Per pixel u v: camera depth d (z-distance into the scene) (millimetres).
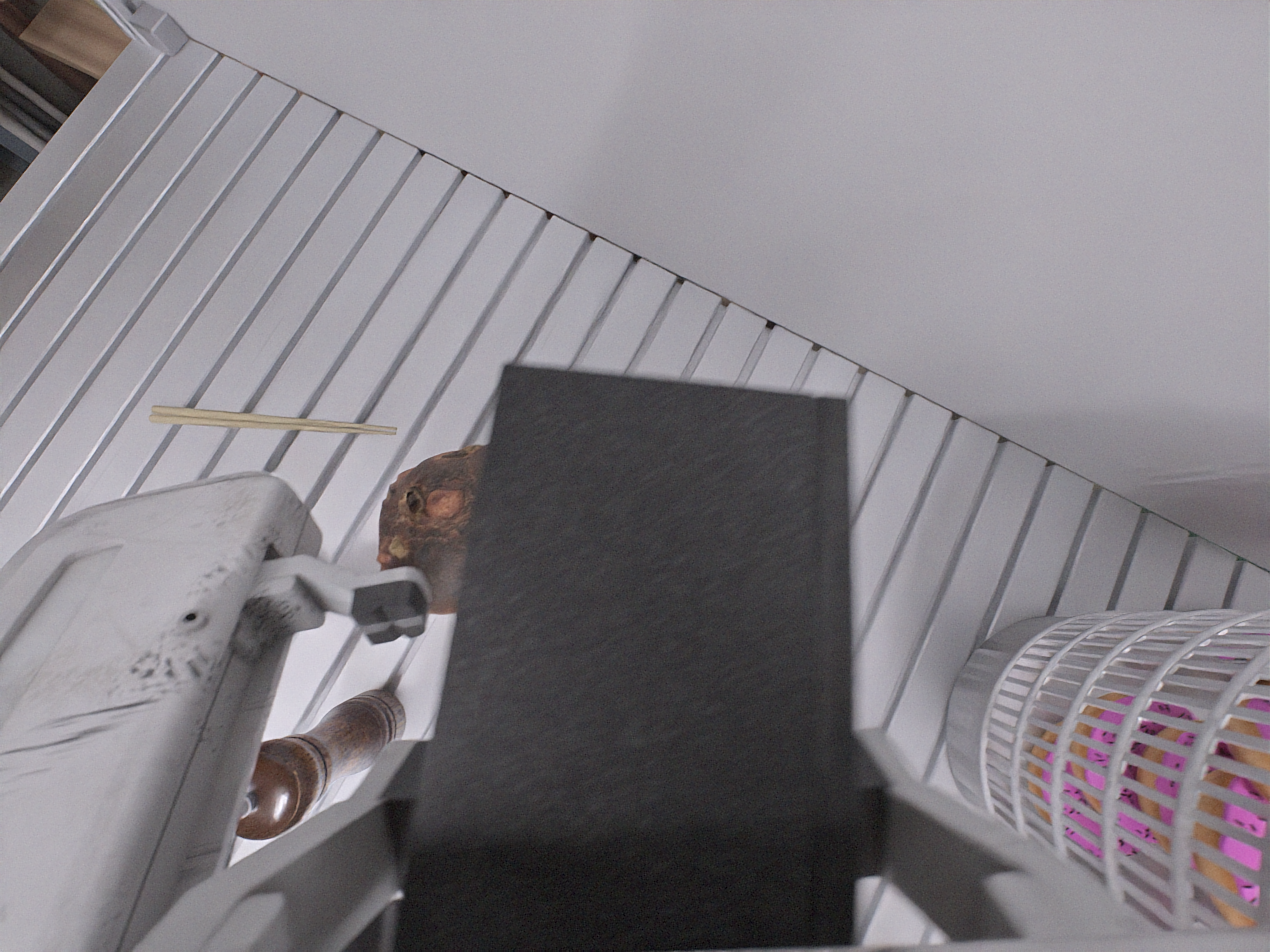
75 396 458
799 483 84
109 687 116
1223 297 258
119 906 91
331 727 351
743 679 75
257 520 157
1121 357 323
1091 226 258
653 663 75
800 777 72
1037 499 467
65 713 112
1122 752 262
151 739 108
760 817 70
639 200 413
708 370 473
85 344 463
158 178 490
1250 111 190
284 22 420
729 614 78
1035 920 57
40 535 152
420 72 397
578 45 307
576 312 478
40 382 456
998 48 211
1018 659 378
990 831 70
